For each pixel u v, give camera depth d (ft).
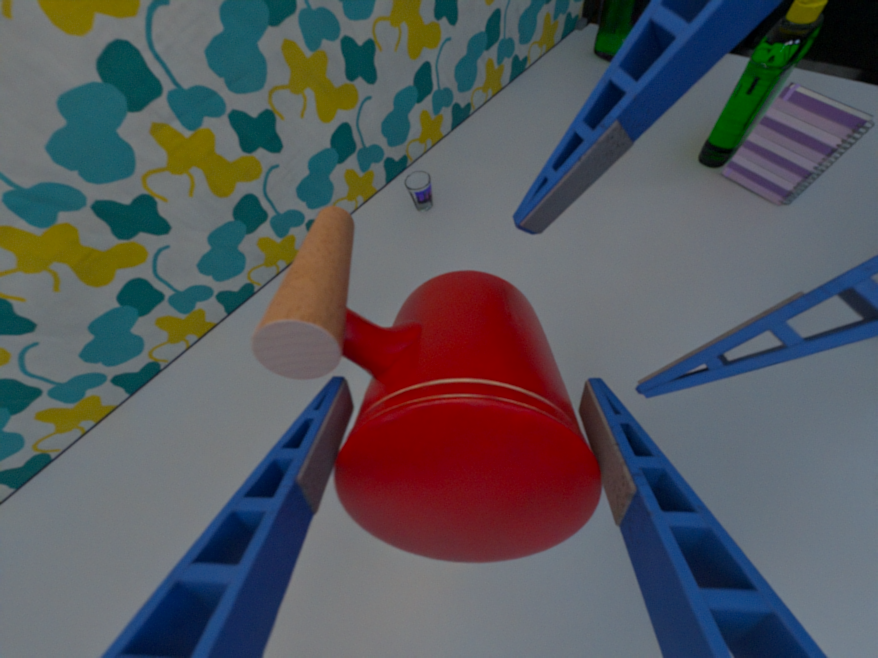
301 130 1.745
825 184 1.796
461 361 0.352
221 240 1.771
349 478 0.358
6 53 1.023
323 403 0.373
